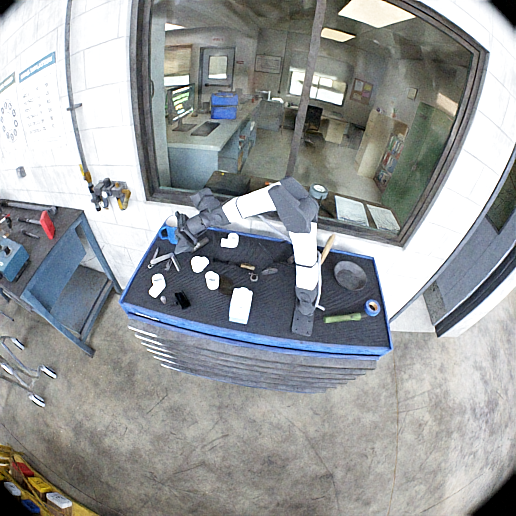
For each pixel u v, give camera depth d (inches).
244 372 34.59
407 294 50.83
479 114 17.88
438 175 29.07
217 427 46.61
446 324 64.35
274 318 29.21
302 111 27.85
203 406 50.26
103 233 51.54
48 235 36.98
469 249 57.27
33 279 31.70
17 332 48.96
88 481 25.19
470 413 41.84
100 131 31.39
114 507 21.71
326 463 39.95
